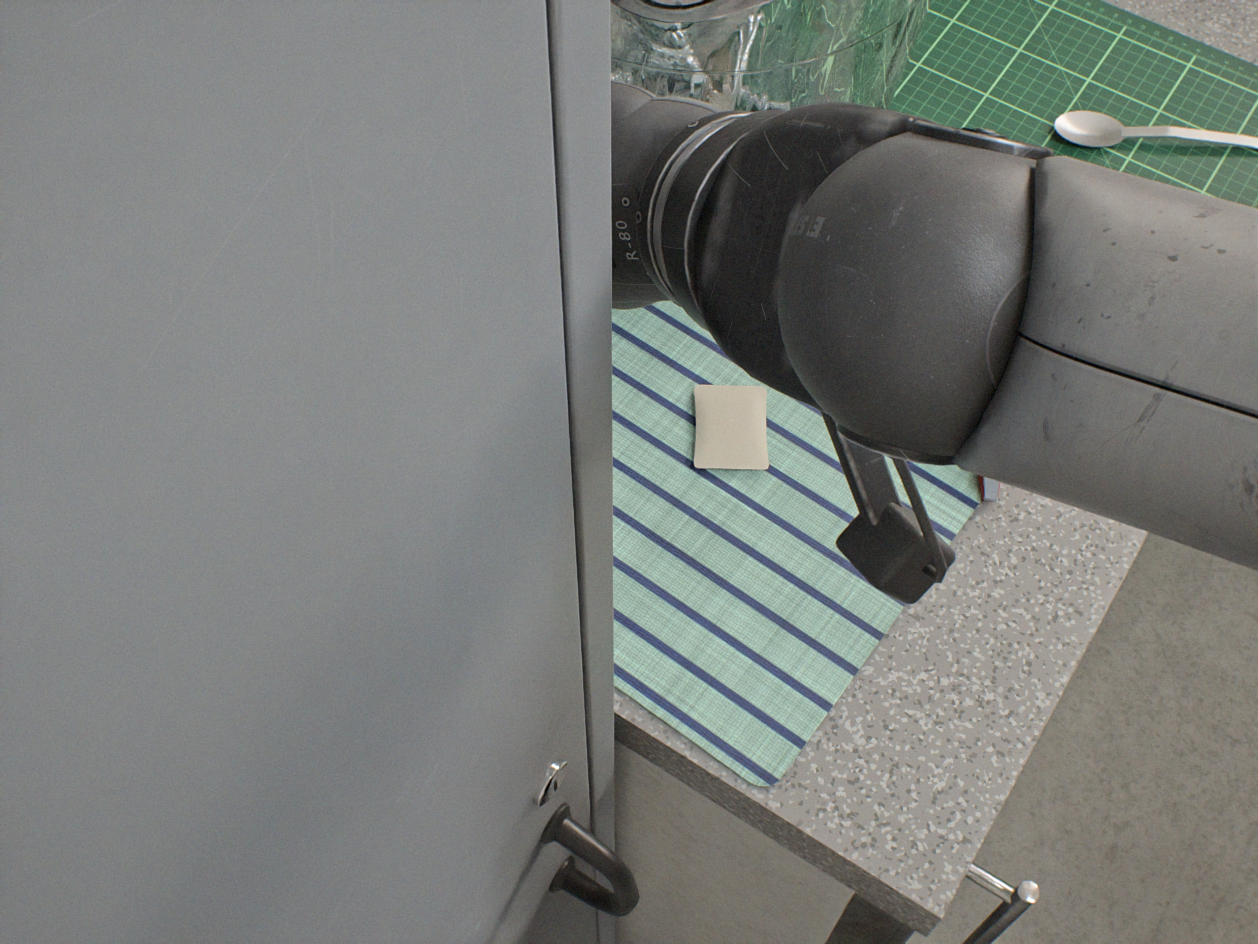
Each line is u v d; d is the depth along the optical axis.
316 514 0.290
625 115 0.419
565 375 0.376
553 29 0.277
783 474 0.782
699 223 0.375
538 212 0.310
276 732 0.327
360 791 0.397
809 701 0.714
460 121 0.262
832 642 0.731
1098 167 0.303
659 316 0.837
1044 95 0.928
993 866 1.580
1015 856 1.586
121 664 0.253
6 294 0.183
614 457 0.787
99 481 0.220
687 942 1.017
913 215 0.301
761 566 0.753
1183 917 1.552
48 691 0.237
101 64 0.178
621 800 0.833
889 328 0.302
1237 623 1.730
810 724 0.708
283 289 0.238
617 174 0.418
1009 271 0.296
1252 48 0.953
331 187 0.236
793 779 0.696
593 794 0.698
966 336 0.299
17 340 0.189
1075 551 0.760
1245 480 0.260
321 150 0.228
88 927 0.293
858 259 0.305
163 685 0.270
